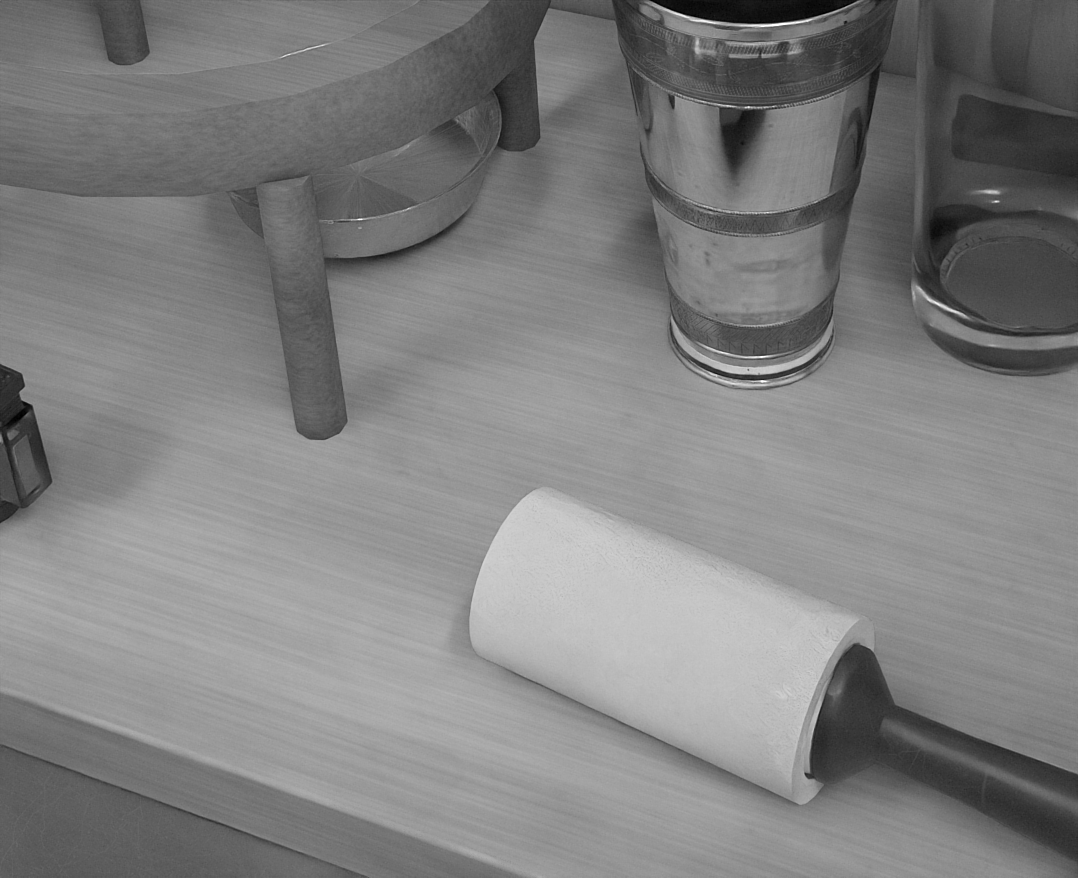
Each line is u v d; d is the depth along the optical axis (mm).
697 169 674
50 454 733
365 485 712
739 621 591
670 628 595
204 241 816
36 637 671
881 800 605
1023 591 659
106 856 698
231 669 656
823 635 585
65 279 805
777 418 723
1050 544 673
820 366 741
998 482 694
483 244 804
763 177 668
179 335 776
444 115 687
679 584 603
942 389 728
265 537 697
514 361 753
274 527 700
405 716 638
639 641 597
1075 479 693
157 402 749
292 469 720
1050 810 560
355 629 665
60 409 750
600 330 762
